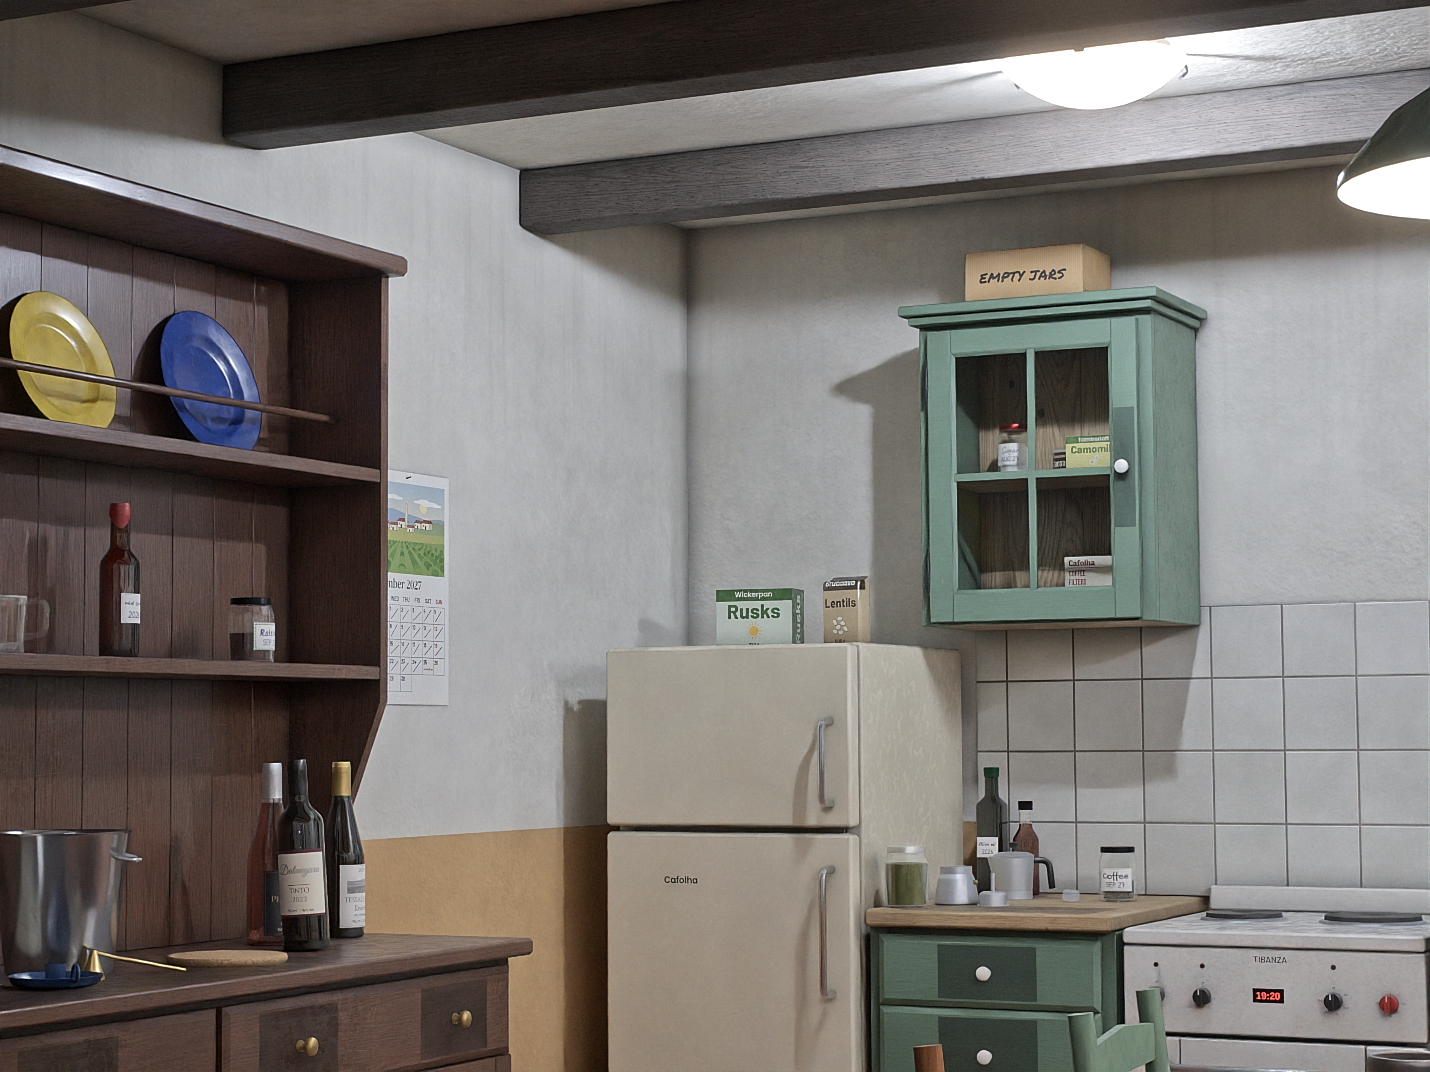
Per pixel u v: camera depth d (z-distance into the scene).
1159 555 5.454
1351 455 5.582
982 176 5.169
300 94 4.656
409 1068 4.292
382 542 4.730
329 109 4.627
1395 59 4.753
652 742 5.543
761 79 4.328
